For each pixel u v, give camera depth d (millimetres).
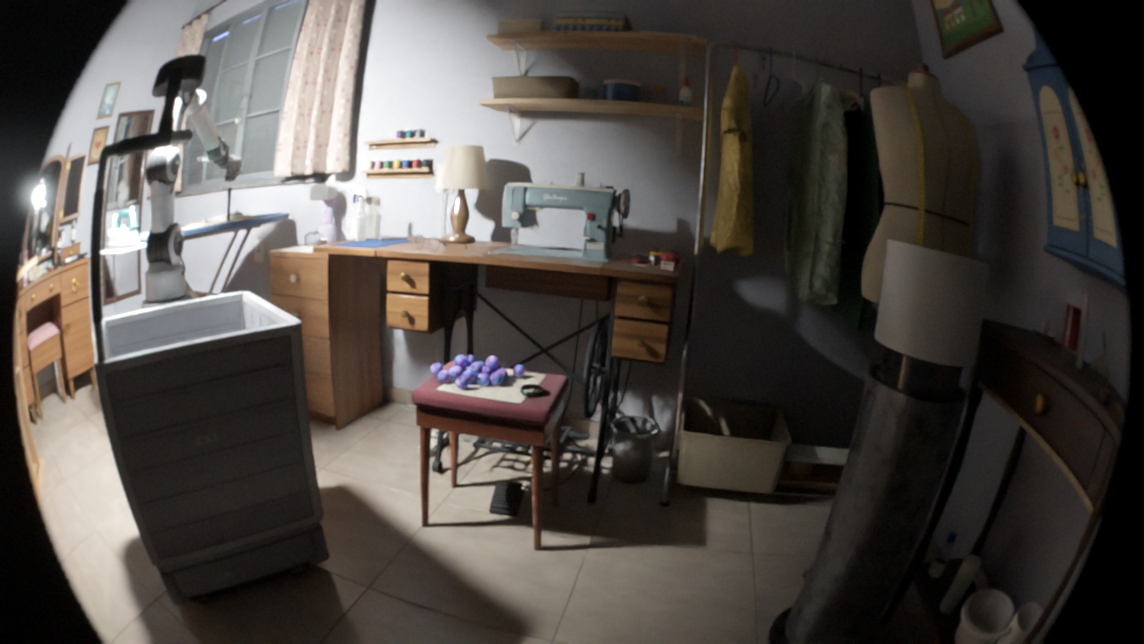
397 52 2055
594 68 1916
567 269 1578
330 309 1963
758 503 1790
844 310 1673
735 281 2001
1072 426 460
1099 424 351
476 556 1434
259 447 1039
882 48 1607
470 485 1816
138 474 771
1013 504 889
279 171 2195
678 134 1849
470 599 1250
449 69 2031
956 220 1038
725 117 1380
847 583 914
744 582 1360
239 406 985
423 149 2140
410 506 1641
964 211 1031
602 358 2011
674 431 1906
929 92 1005
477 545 1486
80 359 1759
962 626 686
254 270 2490
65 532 768
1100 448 329
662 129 1923
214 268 2568
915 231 1078
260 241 2428
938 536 1320
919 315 783
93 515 1007
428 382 1491
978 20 891
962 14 1003
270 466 1067
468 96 2045
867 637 958
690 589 1339
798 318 1977
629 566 1441
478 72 2011
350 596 1174
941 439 795
